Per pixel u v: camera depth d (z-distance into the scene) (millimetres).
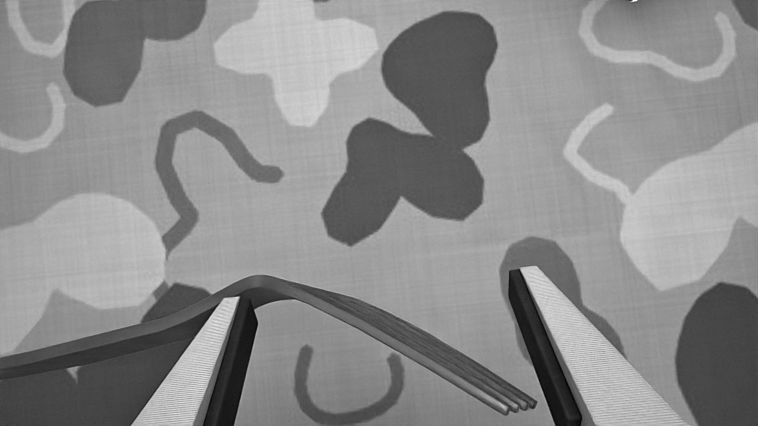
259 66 196
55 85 197
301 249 192
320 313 191
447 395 189
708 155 193
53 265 193
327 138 195
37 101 197
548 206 192
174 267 192
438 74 196
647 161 193
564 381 73
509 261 191
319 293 86
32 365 124
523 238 192
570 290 190
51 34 198
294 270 192
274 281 85
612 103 194
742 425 187
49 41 198
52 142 196
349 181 194
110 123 196
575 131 194
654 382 188
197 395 75
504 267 191
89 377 191
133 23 198
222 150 195
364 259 192
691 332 189
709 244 191
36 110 196
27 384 191
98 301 192
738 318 189
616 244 191
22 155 195
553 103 194
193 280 192
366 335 190
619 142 193
